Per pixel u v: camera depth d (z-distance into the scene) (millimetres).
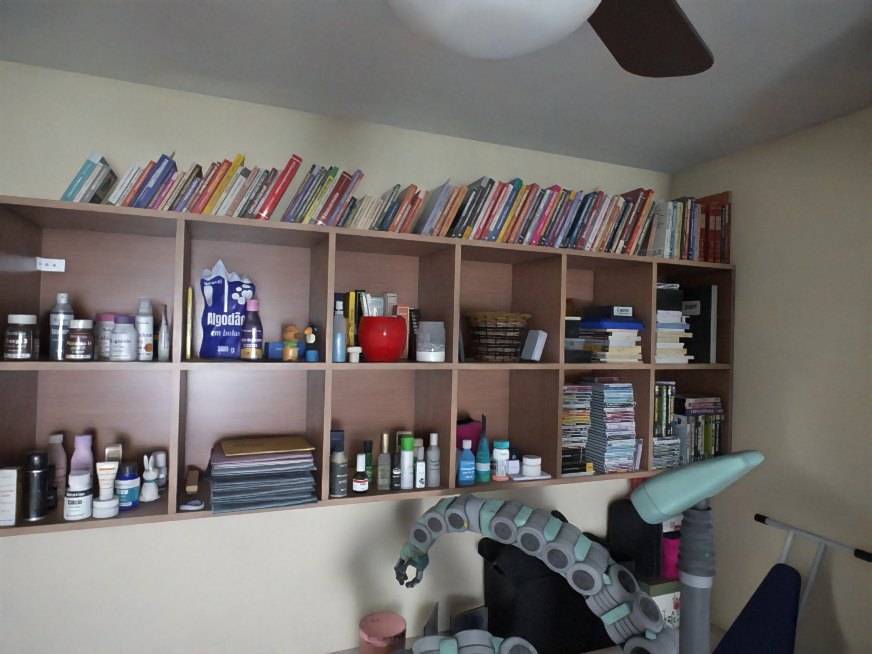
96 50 1443
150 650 1651
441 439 1717
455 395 1656
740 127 1852
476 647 1023
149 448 1645
